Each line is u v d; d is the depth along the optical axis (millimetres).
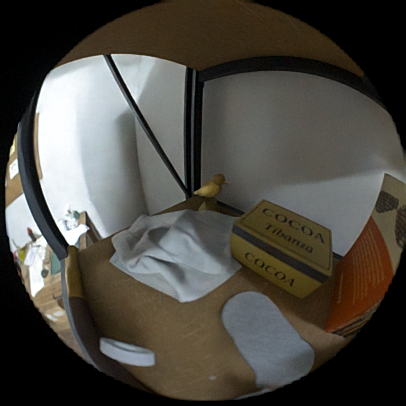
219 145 420
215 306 150
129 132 865
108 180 875
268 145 307
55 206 480
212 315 136
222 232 310
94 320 67
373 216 77
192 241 247
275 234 182
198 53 162
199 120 372
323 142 194
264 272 189
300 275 133
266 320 113
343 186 185
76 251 166
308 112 188
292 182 296
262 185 366
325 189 229
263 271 190
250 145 344
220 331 110
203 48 139
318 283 107
